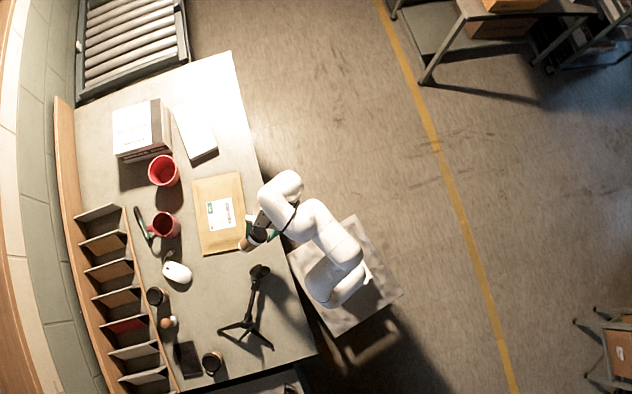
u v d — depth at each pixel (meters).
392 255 2.262
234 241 1.340
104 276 1.209
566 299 2.423
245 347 1.305
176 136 1.365
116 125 1.202
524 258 2.406
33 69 0.996
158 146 1.258
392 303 2.222
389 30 2.478
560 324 2.391
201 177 1.363
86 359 1.008
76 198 1.211
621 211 2.616
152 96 1.367
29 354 0.694
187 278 1.279
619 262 2.550
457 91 2.493
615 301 2.500
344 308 1.511
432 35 2.370
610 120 2.726
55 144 1.116
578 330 2.410
